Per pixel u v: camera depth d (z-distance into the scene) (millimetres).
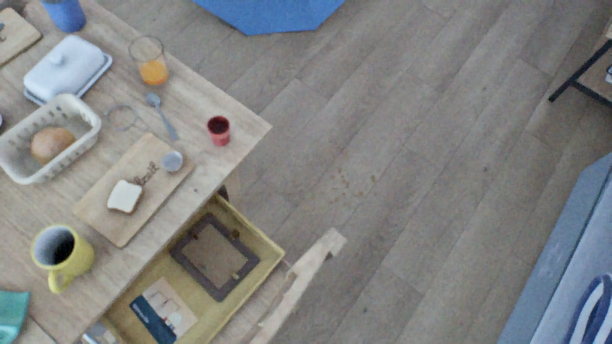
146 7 2093
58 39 1054
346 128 1870
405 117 1912
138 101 993
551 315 1226
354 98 1939
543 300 1359
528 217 1744
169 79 1024
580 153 1889
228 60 1986
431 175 1798
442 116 1927
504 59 2092
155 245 854
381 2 2203
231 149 955
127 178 901
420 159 1827
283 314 654
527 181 1814
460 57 2079
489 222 1724
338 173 1776
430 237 1682
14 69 1010
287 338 1494
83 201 874
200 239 1148
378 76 2000
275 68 1983
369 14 2162
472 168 1824
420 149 1848
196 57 1983
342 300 1560
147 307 1075
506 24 2192
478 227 1712
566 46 2155
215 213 1191
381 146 1842
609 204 1346
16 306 786
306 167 1778
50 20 1078
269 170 1762
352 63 2023
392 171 1795
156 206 879
